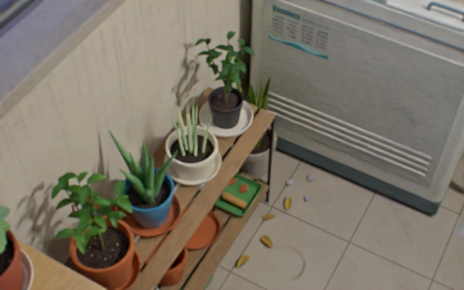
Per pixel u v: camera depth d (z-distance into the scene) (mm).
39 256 1349
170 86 1939
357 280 2214
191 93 2090
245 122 2049
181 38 1885
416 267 2245
